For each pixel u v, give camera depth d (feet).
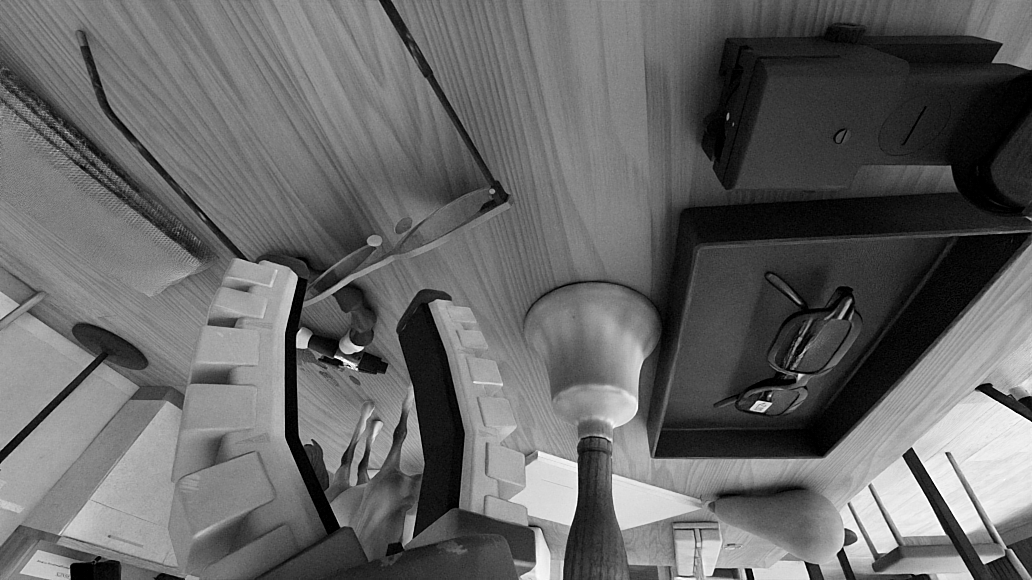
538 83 0.445
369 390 1.027
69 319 5.978
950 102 0.315
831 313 0.528
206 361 0.222
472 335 0.401
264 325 0.266
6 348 5.728
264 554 0.173
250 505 0.184
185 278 0.785
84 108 0.522
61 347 6.424
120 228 0.621
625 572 0.430
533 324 0.709
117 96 0.504
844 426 0.760
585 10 0.387
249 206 0.624
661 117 0.454
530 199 0.558
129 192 0.606
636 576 15.787
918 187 0.467
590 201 0.548
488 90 0.457
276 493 0.197
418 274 0.691
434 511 0.269
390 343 0.855
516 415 1.023
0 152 0.527
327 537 0.192
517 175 0.533
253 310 0.267
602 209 0.555
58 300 5.586
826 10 0.356
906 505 7.485
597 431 0.565
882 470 1.058
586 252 0.613
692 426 0.943
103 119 0.533
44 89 0.506
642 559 2.176
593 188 0.533
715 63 0.405
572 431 1.055
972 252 0.473
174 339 0.982
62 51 0.464
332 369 0.973
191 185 0.605
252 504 0.185
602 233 0.584
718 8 0.369
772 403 0.729
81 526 5.480
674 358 0.632
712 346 0.719
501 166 0.526
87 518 5.570
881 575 12.390
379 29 0.419
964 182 0.348
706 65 0.408
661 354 0.737
